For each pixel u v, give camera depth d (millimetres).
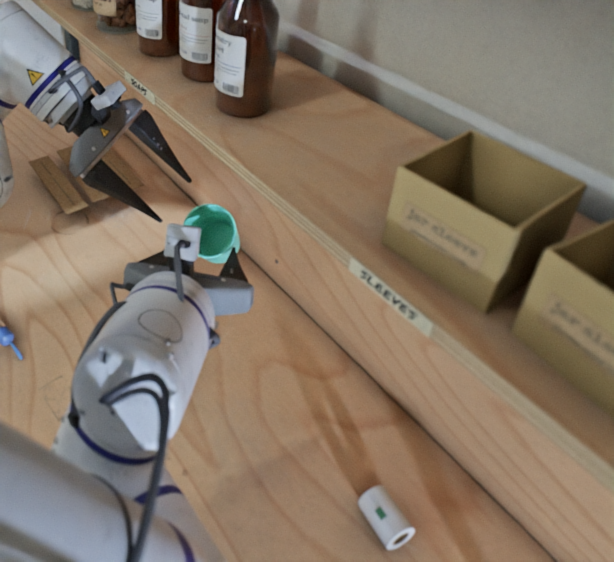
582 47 580
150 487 394
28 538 293
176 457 851
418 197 493
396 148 670
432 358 819
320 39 893
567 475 683
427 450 847
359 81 848
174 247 635
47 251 1212
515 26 632
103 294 1111
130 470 544
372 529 765
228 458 848
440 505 786
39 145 1539
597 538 671
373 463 835
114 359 512
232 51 694
